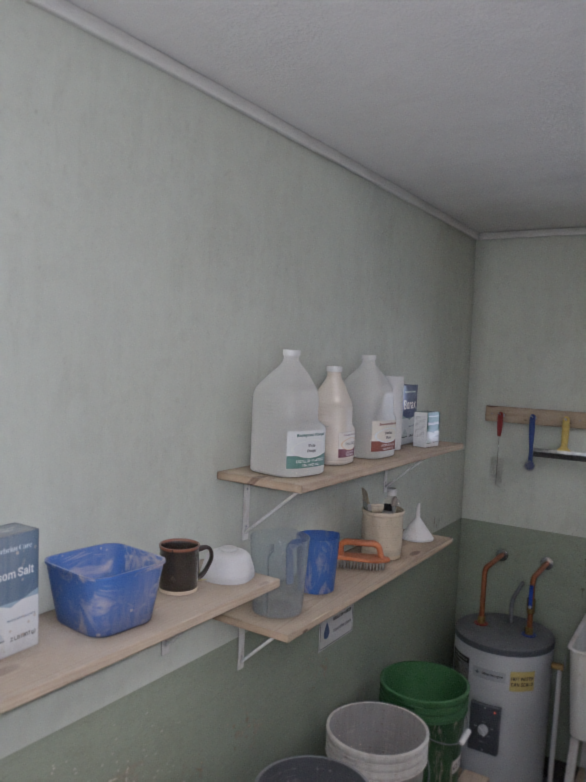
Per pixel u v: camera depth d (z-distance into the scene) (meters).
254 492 1.704
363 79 1.414
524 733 2.563
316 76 1.410
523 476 2.943
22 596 1.018
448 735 2.096
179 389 1.448
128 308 1.310
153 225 1.352
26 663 0.981
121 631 1.109
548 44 1.211
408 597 2.619
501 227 2.878
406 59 1.308
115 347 1.289
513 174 2.069
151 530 1.401
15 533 1.007
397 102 1.534
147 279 1.348
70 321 1.196
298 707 1.956
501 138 1.743
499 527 3.005
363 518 2.090
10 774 1.136
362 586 1.807
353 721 2.043
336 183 1.956
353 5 1.112
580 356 2.803
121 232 1.283
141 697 1.402
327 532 1.820
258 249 1.656
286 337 1.784
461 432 3.027
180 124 1.398
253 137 1.611
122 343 1.303
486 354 3.026
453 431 2.935
